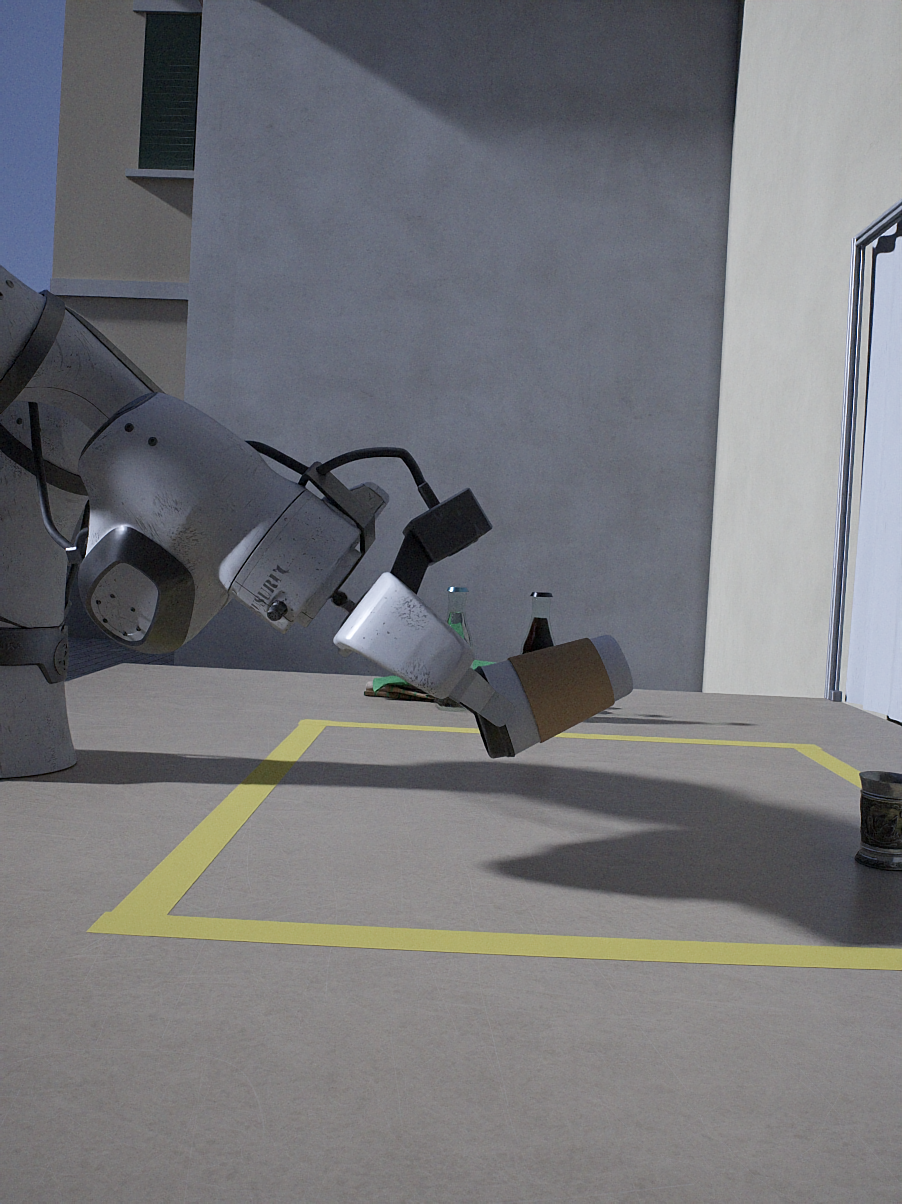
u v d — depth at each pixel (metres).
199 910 0.648
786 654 2.477
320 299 3.260
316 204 3.246
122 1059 0.456
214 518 0.650
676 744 1.324
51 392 0.743
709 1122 0.428
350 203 3.245
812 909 0.705
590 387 3.266
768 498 2.686
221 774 1.030
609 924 0.660
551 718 0.685
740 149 3.122
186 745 1.165
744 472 2.931
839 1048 0.499
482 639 3.306
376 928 0.633
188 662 3.318
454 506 0.677
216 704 1.465
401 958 0.589
